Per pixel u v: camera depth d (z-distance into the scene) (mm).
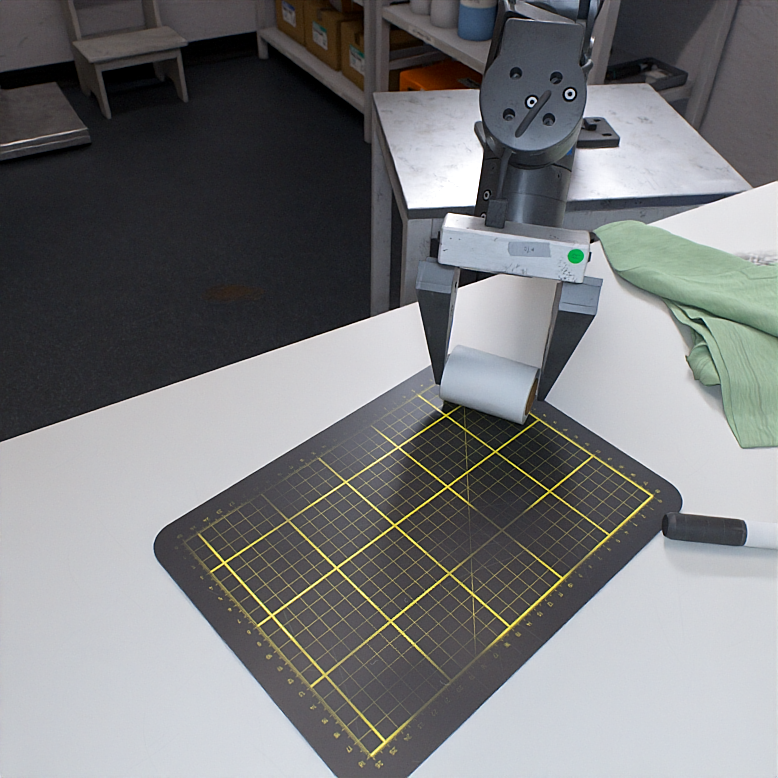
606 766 398
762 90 2010
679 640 452
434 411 588
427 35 2393
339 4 3089
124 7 3284
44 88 3123
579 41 426
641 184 966
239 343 2067
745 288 706
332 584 473
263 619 455
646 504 525
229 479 537
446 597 468
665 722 416
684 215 822
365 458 551
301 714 413
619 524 512
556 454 558
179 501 522
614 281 727
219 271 2318
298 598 465
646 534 506
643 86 1208
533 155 448
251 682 428
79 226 2492
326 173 2797
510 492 530
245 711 416
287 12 3390
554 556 492
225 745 402
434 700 420
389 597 467
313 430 574
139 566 483
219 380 613
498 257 471
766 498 534
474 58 2235
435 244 2454
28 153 2802
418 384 611
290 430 573
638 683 432
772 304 682
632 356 645
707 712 421
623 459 555
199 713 415
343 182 2749
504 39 433
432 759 399
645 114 1127
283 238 2463
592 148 1040
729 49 2053
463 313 685
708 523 494
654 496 530
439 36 2368
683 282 708
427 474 541
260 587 471
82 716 412
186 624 454
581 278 468
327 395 603
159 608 461
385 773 391
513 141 438
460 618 458
